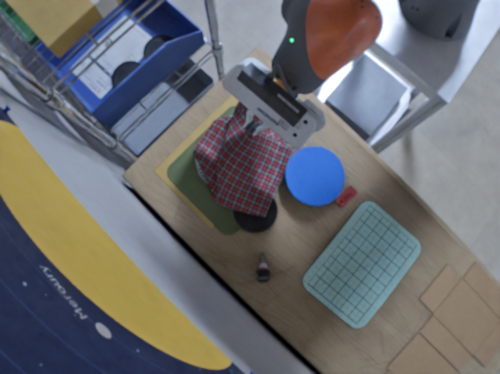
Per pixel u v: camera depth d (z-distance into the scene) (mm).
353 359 801
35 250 244
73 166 566
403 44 969
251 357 499
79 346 195
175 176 854
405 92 1812
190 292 540
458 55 967
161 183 854
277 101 625
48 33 594
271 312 816
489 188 1898
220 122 857
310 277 823
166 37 1019
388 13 982
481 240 1860
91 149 879
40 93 595
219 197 819
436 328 805
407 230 839
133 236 535
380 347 804
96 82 1004
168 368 267
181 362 296
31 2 604
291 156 860
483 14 988
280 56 647
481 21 984
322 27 568
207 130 864
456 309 811
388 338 807
